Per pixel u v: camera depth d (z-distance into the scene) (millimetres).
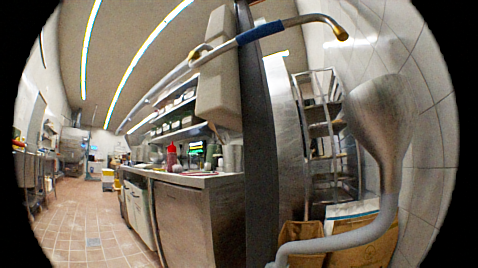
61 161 1997
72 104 2549
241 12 487
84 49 999
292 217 831
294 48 2195
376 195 474
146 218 772
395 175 74
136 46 1735
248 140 353
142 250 742
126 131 7499
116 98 3387
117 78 2459
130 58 1986
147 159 1104
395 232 157
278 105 1047
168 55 2254
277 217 321
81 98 2533
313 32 1158
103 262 327
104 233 717
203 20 1566
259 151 331
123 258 514
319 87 965
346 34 128
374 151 103
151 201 625
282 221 863
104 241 591
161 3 1035
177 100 1361
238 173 614
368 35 279
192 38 1934
